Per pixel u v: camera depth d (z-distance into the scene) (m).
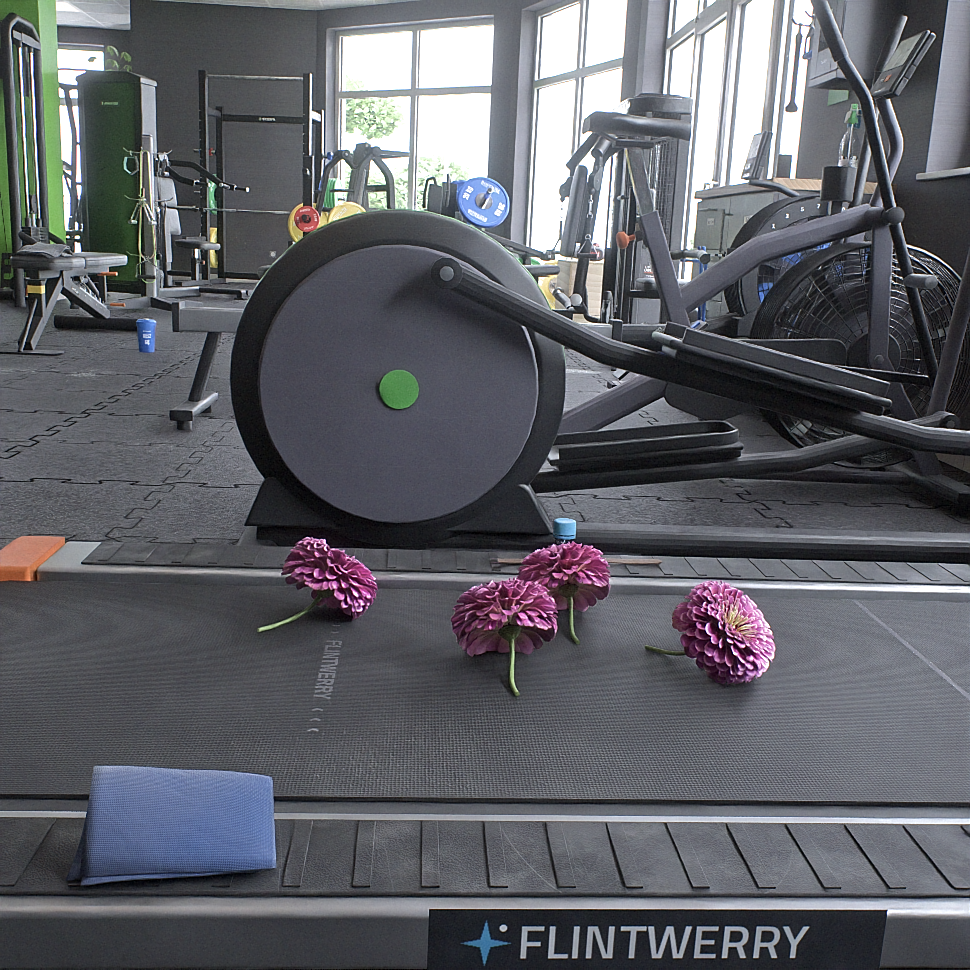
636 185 2.752
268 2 11.947
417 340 1.874
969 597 1.402
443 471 1.931
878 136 2.575
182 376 4.617
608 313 6.569
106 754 0.886
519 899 0.696
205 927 0.672
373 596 1.204
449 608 1.273
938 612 1.341
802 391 1.809
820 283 2.786
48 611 1.202
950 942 0.710
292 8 12.204
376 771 0.878
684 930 0.694
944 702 1.069
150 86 8.804
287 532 2.004
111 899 0.677
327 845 0.741
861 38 3.880
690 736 0.968
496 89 11.146
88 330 6.374
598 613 1.280
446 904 0.687
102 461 2.907
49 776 0.846
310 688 1.032
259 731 0.939
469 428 1.916
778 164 4.323
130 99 8.726
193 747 0.904
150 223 7.598
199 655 1.099
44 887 0.680
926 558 2.098
